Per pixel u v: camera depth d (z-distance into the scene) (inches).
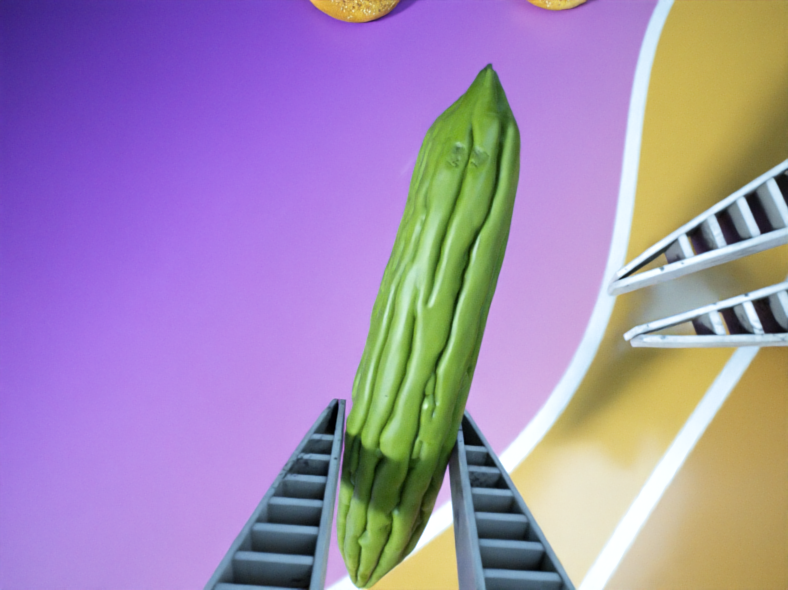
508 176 6.38
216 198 15.30
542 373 13.82
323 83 16.56
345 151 15.81
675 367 13.89
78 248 14.80
